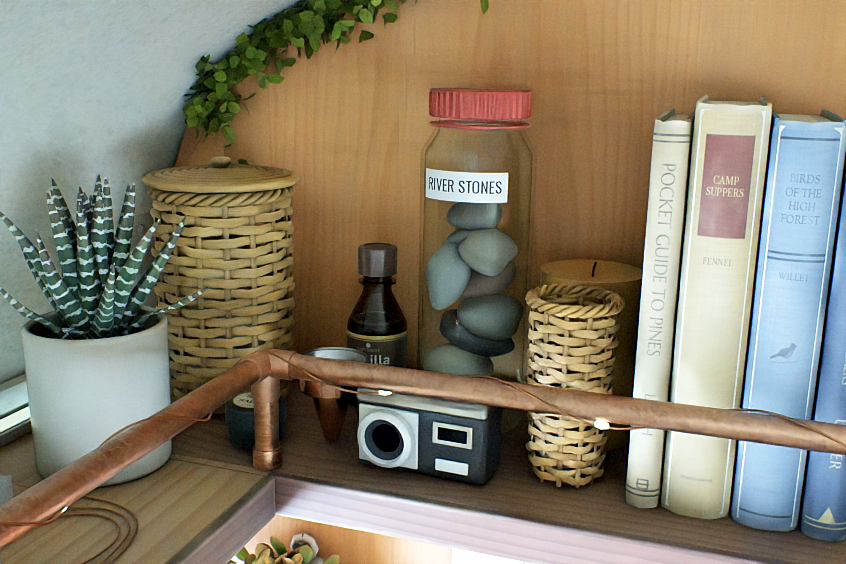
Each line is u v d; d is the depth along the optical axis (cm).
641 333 42.7
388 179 59.6
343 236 61.6
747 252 40.3
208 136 63.3
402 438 46.7
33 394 45.0
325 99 59.8
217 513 43.2
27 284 53.6
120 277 44.8
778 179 39.1
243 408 50.0
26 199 52.0
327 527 67.4
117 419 44.9
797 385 40.6
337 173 60.7
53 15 40.7
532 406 42.2
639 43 52.7
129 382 44.9
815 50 49.8
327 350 52.5
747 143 39.1
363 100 59.0
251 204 51.8
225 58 58.6
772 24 50.2
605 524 42.9
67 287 45.2
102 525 41.9
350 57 58.6
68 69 46.7
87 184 56.7
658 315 42.1
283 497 47.3
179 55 54.2
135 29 47.1
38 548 39.9
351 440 51.8
